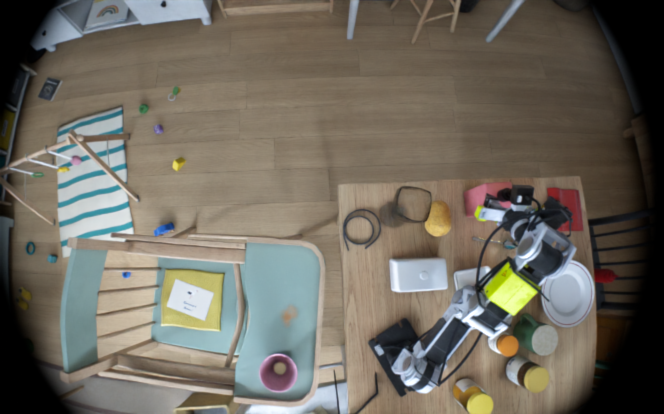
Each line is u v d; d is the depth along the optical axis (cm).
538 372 66.8
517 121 171.3
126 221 156.7
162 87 173.0
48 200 159.5
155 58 176.8
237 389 74.7
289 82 173.9
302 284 80.0
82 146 120.9
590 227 114.0
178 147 166.0
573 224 84.0
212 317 96.5
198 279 98.7
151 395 140.6
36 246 154.3
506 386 75.8
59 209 157.5
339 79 174.6
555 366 76.6
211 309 96.9
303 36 180.0
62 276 151.6
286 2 174.7
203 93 172.3
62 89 173.2
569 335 78.3
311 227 158.4
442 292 80.7
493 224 84.3
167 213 159.0
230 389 73.8
